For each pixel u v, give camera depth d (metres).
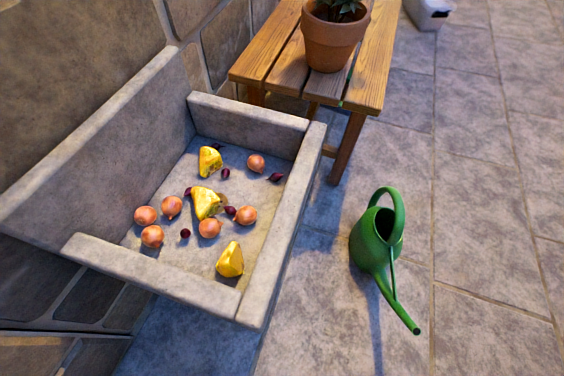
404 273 0.844
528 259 0.886
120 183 0.470
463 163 1.105
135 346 0.712
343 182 1.031
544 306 0.807
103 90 0.422
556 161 1.126
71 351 0.516
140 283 0.369
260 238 0.535
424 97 1.335
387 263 0.737
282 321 0.757
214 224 0.508
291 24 0.796
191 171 0.619
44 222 0.359
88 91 0.398
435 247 0.895
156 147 0.538
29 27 0.313
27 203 0.331
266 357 0.708
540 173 1.088
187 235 0.508
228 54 0.790
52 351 0.467
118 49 0.427
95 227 0.444
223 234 0.537
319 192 1.001
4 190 0.337
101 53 0.401
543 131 1.223
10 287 0.375
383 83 0.652
